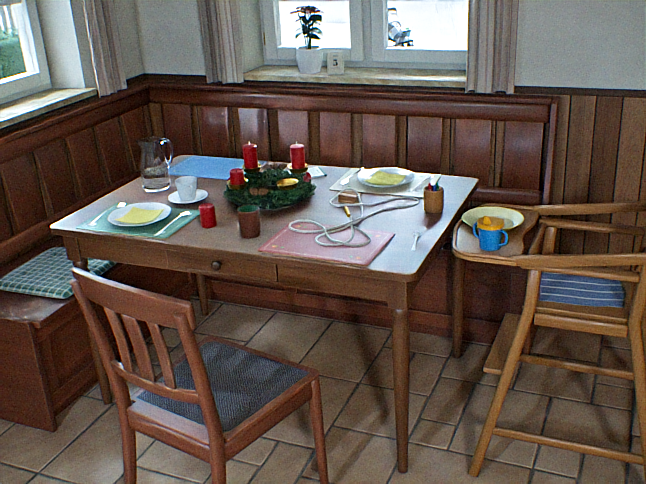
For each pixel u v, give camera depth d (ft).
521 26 10.073
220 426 6.378
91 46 10.969
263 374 7.283
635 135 10.025
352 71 11.522
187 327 5.773
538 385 9.531
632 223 10.479
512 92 10.144
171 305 5.744
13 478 8.463
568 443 7.588
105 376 9.492
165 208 8.755
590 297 7.544
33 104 10.619
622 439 8.512
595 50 9.835
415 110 10.908
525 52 10.180
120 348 6.480
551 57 10.076
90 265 9.732
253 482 8.195
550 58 10.086
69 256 8.818
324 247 7.654
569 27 9.850
